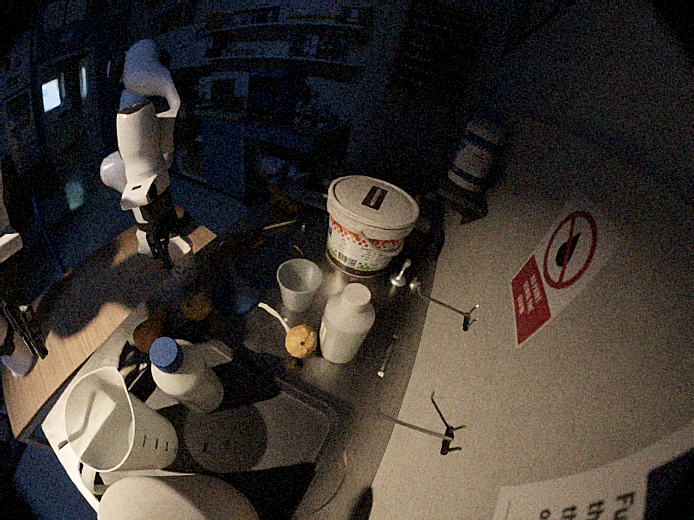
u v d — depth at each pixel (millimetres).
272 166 1991
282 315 542
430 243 864
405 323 594
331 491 298
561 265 163
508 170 382
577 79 183
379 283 674
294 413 391
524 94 426
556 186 201
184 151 2294
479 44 1125
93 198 1895
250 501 253
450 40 1195
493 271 318
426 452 236
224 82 1633
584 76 163
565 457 70
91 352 406
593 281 116
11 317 103
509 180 364
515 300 226
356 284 404
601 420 62
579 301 125
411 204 628
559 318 143
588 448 59
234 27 1398
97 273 579
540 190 239
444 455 197
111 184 472
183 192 2262
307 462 329
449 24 1110
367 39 1418
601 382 76
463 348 308
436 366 374
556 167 206
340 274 669
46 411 224
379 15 1247
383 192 634
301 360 475
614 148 123
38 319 356
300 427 374
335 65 1649
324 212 864
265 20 1324
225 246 634
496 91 795
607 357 80
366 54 1508
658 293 53
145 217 373
